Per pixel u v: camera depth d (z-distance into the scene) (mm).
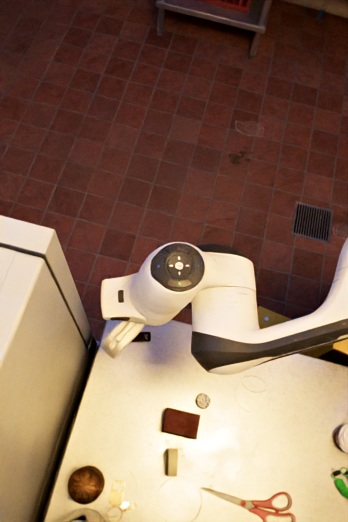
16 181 2201
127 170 2292
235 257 624
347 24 2896
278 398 1026
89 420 968
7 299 517
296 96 2597
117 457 945
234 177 2338
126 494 919
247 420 1000
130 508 908
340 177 2401
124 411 982
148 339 1038
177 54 2636
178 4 2467
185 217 2217
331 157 2448
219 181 2319
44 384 714
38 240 552
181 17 2764
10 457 620
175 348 1047
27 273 532
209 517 917
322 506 945
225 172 2345
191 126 2440
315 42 2792
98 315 1978
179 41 2680
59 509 896
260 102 2553
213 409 1002
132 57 2592
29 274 531
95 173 2263
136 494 921
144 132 2393
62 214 2157
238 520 920
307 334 541
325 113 2568
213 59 2648
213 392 1017
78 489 828
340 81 2680
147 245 2135
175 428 930
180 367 1031
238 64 2652
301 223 2263
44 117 2366
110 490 919
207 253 603
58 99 2422
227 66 2637
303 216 2278
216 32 2740
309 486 959
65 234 2115
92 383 999
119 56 2586
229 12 2481
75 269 2052
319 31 2838
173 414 941
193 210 2237
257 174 2359
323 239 2236
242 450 975
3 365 495
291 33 2803
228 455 968
